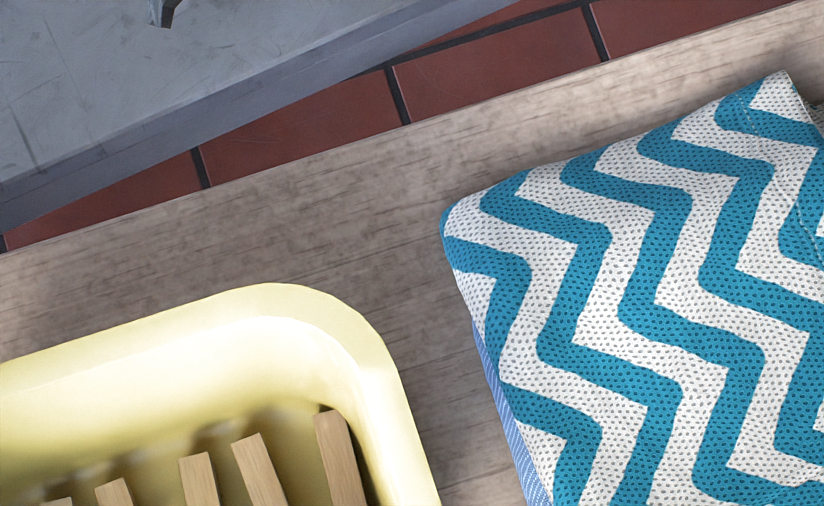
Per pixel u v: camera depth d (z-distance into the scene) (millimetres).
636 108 796
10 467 747
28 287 785
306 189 792
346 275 782
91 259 787
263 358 732
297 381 748
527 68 1783
